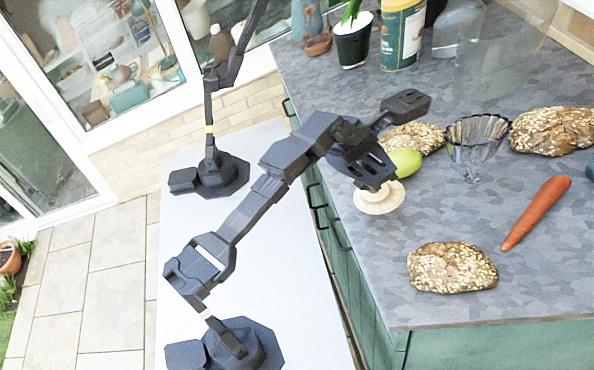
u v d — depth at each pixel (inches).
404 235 27.51
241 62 34.46
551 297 21.12
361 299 38.61
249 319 36.37
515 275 22.57
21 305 106.10
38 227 124.73
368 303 35.15
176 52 69.47
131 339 76.27
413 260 25.67
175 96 76.61
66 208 114.27
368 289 33.16
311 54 44.04
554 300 20.98
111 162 92.13
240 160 49.17
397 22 32.62
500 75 27.36
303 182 66.33
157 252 85.62
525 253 22.85
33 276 110.68
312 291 34.58
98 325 83.94
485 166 26.83
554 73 27.50
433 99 32.11
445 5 35.08
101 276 92.55
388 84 35.74
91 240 103.63
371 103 35.70
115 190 100.79
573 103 25.72
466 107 30.02
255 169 47.15
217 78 36.03
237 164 49.09
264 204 22.09
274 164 22.02
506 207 24.73
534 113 25.72
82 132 88.59
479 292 23.14
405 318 24.67
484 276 22.61
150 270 83.80
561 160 24.35
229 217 23.78
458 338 25.54
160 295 45.03
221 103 73.76
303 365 31.62
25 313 102.85
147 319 76.66
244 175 47.27
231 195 47.13
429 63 34.31
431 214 27.21
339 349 30.69
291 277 36.52
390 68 36.13
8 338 100.97
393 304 25.52
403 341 27.44
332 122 19.94
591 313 19.98
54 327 92.48
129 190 99.88
